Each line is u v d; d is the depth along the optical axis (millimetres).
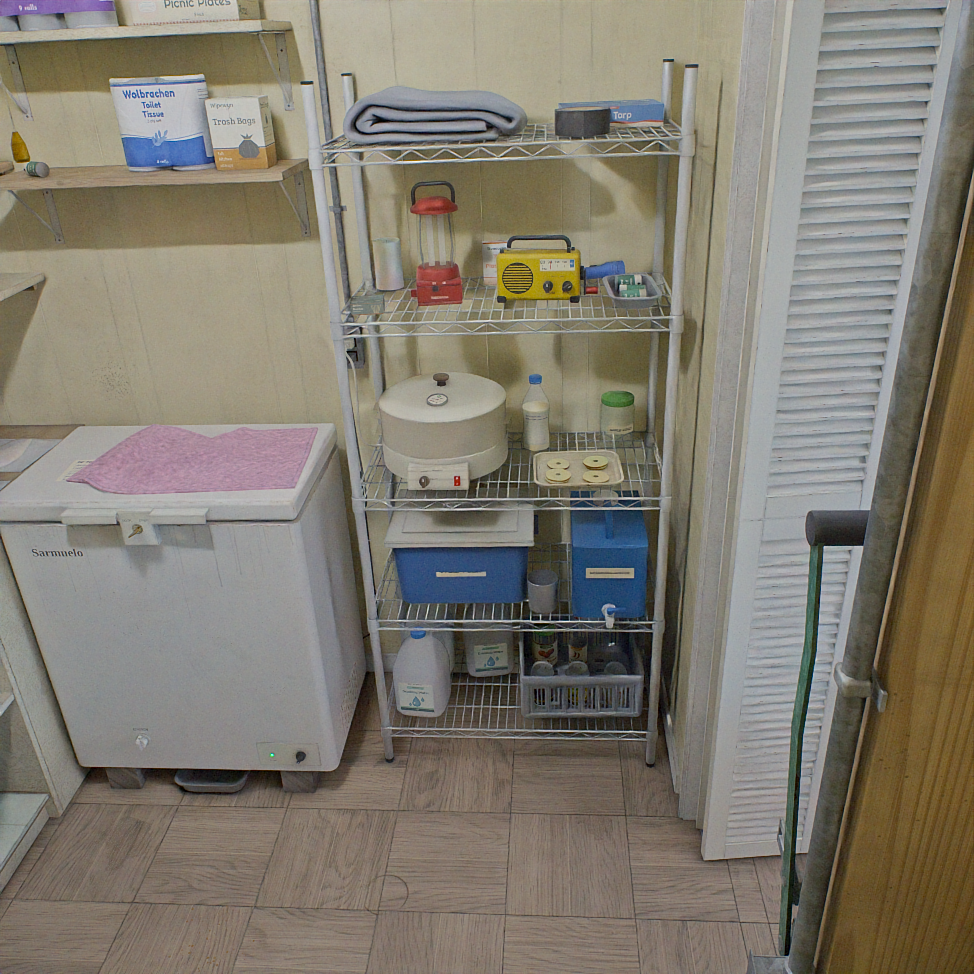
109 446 2314
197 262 2315
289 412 2497
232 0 1828
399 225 2236
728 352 1717
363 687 2830
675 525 2422
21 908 2150
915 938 621
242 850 2277
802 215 1475
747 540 1753
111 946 2050
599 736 2589
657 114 1898
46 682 2341
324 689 2269
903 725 535
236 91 2116
